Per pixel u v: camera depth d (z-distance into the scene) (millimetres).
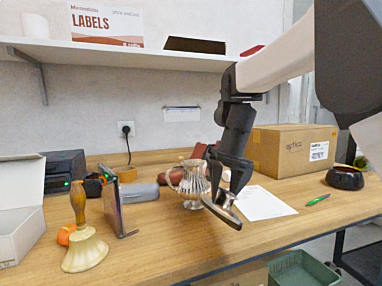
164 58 775
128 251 393
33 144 845
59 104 854
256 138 857
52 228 476
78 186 350
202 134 1127
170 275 343
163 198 629
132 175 788
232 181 412
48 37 690
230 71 369
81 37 659
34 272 345
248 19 1105
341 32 153
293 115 3680
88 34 664
